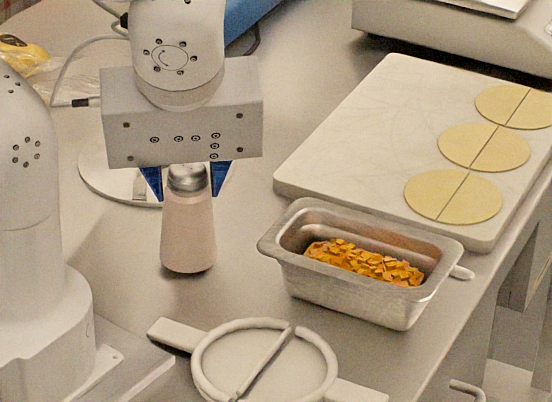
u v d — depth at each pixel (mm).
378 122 1524
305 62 1680
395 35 1707
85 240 1345
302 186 1408
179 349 1208
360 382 1178
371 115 1537
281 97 1602
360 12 1714
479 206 1381
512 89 1596
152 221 1377
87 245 1338
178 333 1209
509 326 2686
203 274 1304
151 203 1395
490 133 1506
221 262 1321
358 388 1154
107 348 1182
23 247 1049
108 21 1763
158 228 1367
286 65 1671
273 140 1519
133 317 1245
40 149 1010
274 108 1580
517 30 1623
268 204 1410
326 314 1258
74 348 1108
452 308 1271
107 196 1406
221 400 1136
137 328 1231
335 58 1692
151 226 1369
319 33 1750
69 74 1637
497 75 1670
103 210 1391
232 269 1312
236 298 1274
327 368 1177
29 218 1037
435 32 1678
